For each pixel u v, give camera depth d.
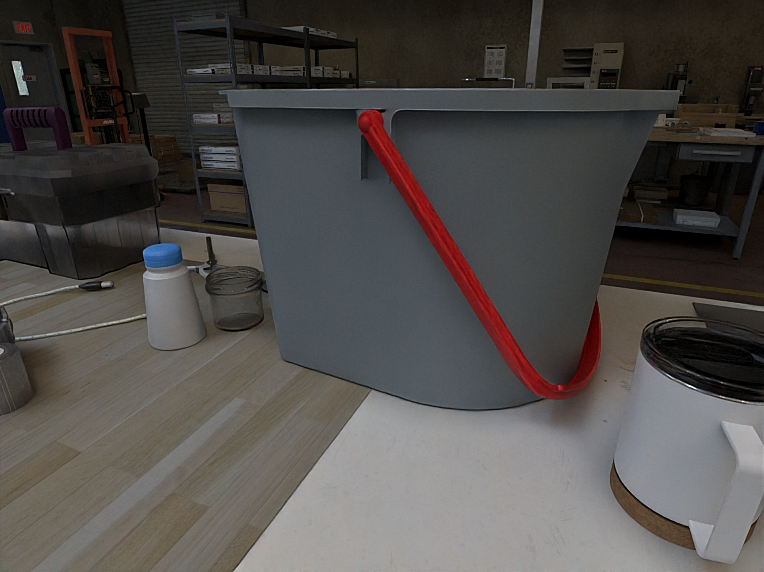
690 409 0.262
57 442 0.382
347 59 7.794
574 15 6.353
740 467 0.229
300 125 0.376
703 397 0.256
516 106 0.302
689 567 0.277
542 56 6.676
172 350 0.519
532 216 0.344
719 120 4.217
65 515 0.314
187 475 0.349
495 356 0.394
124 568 0.279
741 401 0.247
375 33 7.471
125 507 0.321
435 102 0.311
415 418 0.410
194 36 8.708
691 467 0.271
